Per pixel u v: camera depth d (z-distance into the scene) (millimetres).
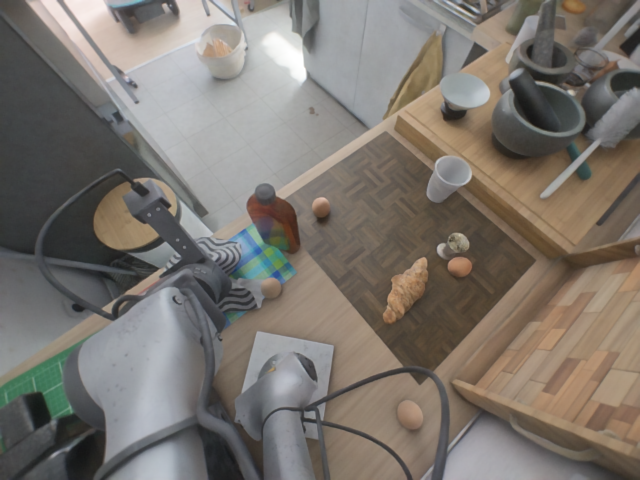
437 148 647
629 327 352
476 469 381
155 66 2158
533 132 521
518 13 948
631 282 417
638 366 301
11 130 724
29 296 929
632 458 211
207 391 127
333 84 1856
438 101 700
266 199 395
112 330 155
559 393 345
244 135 1886
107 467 102
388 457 449
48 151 818
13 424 216
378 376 260
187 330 157
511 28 913
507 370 452
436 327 529
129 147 998
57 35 668
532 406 358
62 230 1042
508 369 453
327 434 461
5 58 621
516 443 368
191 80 2097
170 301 163
